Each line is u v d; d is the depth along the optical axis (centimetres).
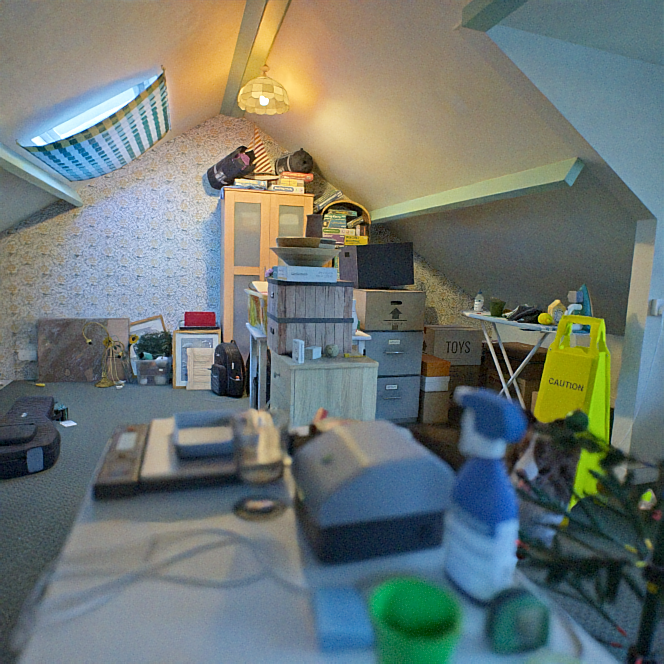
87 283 439.5
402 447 68.7
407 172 362.4
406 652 38.6
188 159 449.9
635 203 237.4
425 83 250.6
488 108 239.1
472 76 224.6
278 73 336.7
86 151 301.3
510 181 276.6
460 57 217.6
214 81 353.0
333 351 237.7
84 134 271.7
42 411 301.6
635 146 227.0
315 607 53.7
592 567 84.3
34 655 46.8
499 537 54.9
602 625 151.9
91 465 260.4
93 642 49.0
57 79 220.3
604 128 220.1
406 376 349.1
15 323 426.2
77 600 55.2
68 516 207.3
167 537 69.3
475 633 52.5
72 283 435.7
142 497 80.8
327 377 226.1
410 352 345.9
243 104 350.2
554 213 292.0
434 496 66.5
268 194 426.3
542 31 200.1
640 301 247.9
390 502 64.5
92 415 344.0
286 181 431.7
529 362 346.6
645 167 230.7
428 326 408.3
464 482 58.9
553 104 210.1
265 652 49.0
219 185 443.6
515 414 54.2
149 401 384.3
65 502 219.2
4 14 157.1
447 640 38.1
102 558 63.5
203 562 63.8
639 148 227.9
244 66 335.2
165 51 257.5
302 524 71.1
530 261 377.0
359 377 231.0
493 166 285.1
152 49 246.4
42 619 51.8
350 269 357.4
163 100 315.9
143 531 70.5
